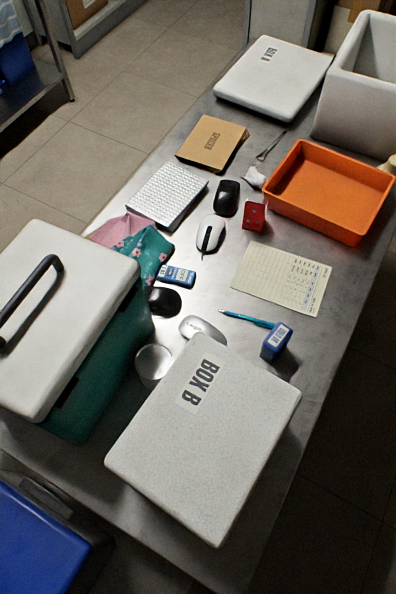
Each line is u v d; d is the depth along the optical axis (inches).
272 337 31.74
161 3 126.64
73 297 25.60
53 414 24.05
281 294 37.22
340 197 42.79
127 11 121.59
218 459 23.48
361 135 44.07
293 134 47.59
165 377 25.87
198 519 22.02
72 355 23.83
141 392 32.90
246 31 83.01
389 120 41.37
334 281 37.98
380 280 78.54
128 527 28.33
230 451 23.69
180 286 37.67
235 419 24.57
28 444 30.95
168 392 25.35
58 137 97.45
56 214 86.11
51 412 23.99
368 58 48.88
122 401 32.54
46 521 29.01
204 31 119.29
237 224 41.17
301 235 40.53
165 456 23.55
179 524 28.43
